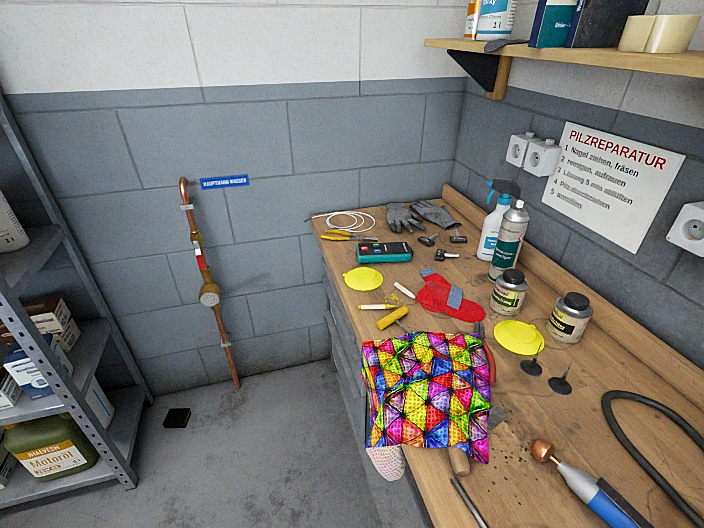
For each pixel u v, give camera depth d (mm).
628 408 683
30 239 1078
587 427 651
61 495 1337
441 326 868
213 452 1471
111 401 1532
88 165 1110
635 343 784
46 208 1126
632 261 813
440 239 1218
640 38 552
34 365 1025
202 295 1328
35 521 1267
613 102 799
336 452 1471
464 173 1402
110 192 1168
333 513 1288
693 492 561
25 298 1275
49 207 1127
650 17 534
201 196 1256
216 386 1739
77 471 1281
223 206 1297
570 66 887
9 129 996
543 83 973
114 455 1236
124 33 968
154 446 1492
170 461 1441
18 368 1010
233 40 1043
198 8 983
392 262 1101
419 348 803
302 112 1201
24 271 939
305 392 1710
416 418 656
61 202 1144
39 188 1092
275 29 1057
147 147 1129
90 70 990
